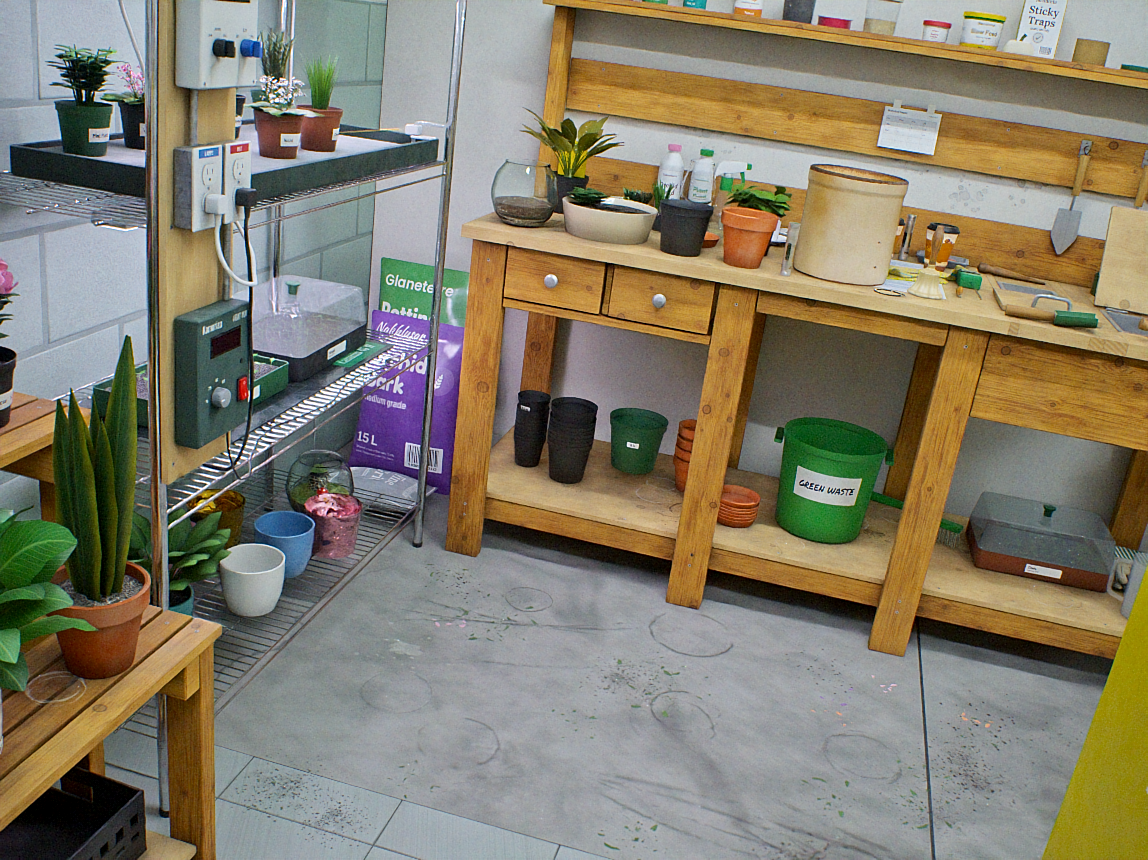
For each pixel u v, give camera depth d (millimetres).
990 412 2438
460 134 3193
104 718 1374
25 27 1795
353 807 1940
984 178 2875
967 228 2904
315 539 2484
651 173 3068
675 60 2976
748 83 2926
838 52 2866
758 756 2231
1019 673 2670
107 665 1442
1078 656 2785
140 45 2098
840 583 2696
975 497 3156
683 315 2533
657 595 2820
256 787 1955
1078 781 1269
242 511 2453
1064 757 2353
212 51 1428
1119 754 1152
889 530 2948
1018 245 2885
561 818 1983
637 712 2324
